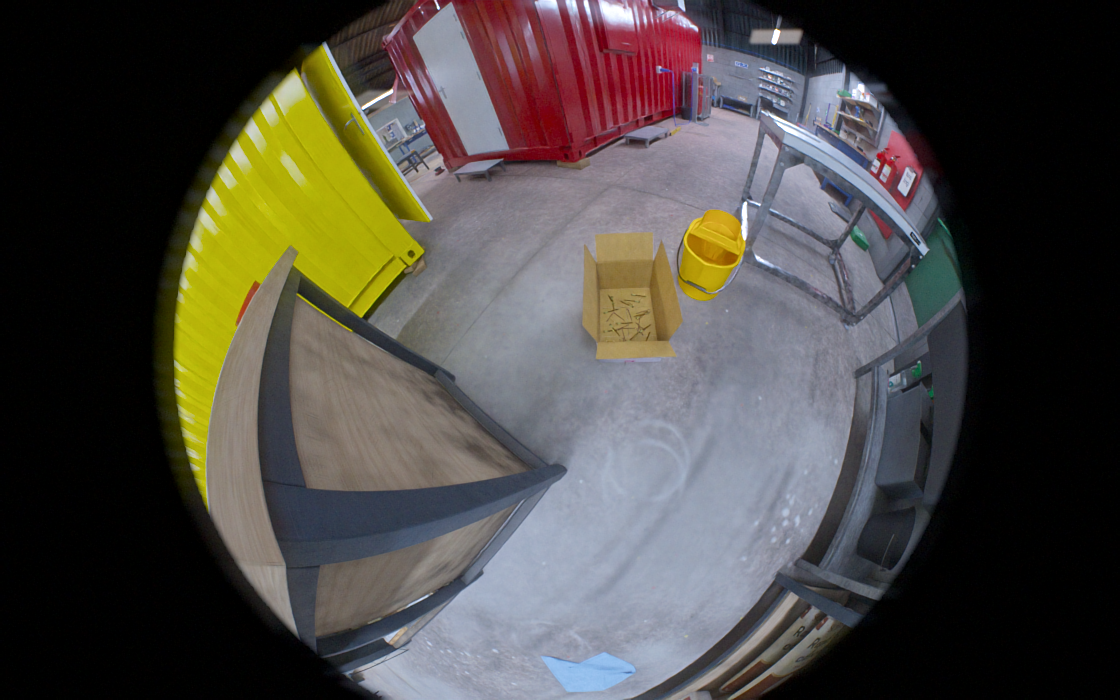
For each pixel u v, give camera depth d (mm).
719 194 1306
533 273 1213
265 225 357
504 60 793
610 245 863
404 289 1442
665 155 1691
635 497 704
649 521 655
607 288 1073
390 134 4732
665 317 762
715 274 782
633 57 1064
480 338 1099
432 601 344
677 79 1799
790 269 944
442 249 1540
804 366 734
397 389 481
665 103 2094
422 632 426
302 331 254
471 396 979
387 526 108
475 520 247
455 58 745
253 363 61
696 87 1696
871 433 366
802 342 777
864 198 230
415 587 275
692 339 904
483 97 1223
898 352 297
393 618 191
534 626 493
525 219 1467
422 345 1165
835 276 855
